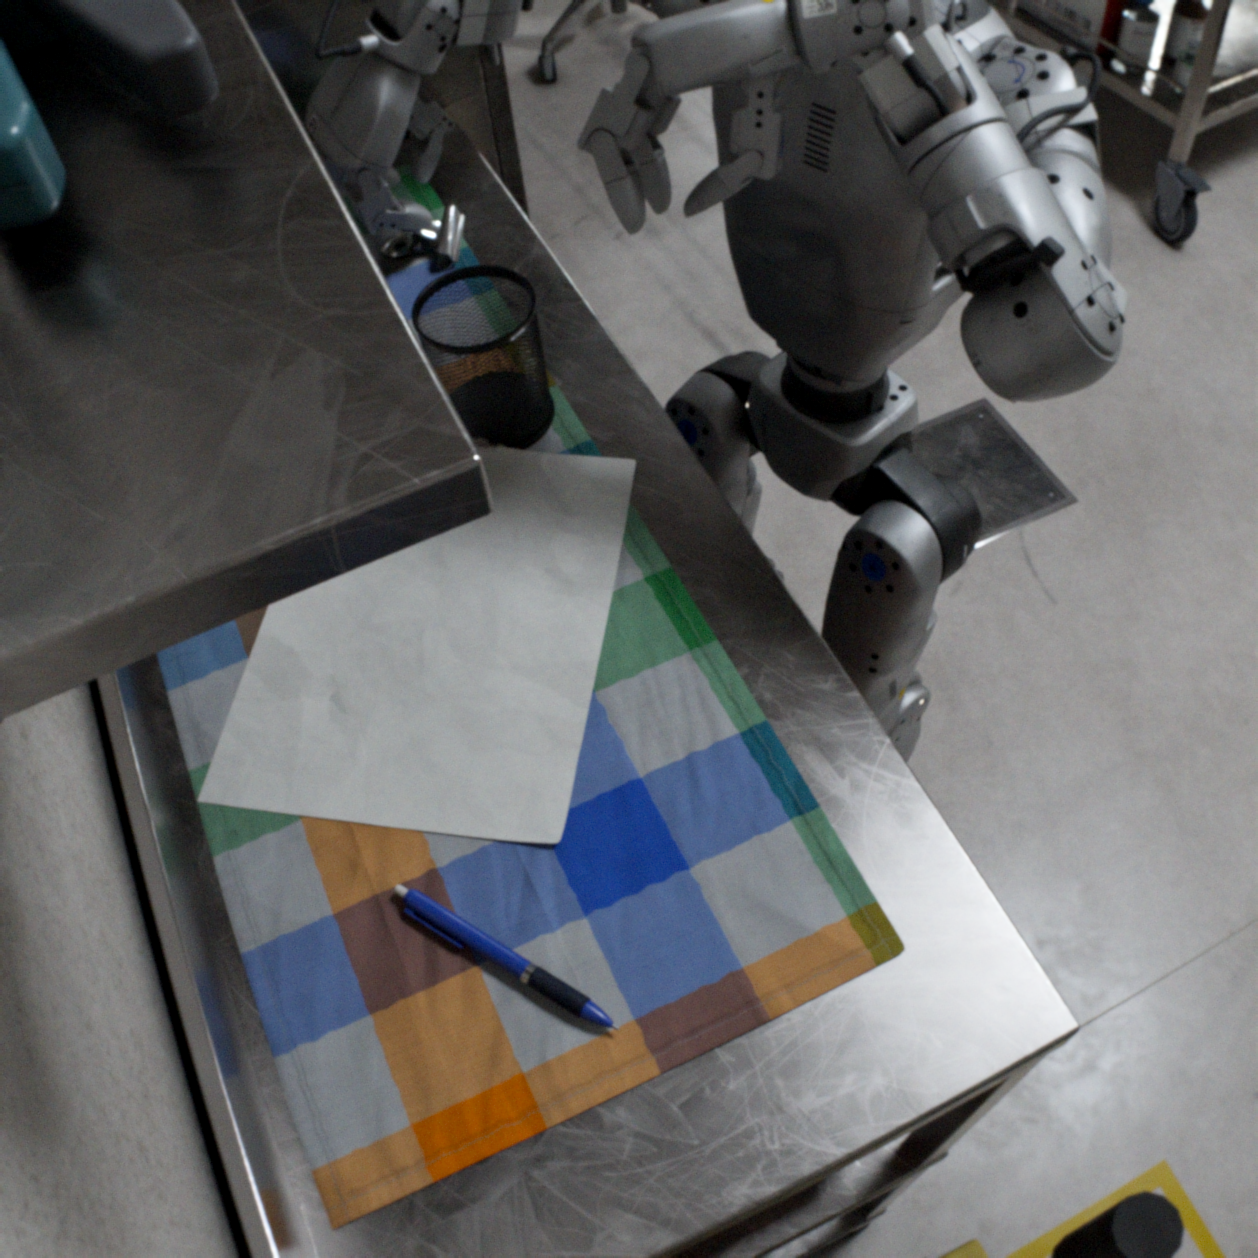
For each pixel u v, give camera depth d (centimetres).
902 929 58.9
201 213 29.0
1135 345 207.2
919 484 100.8
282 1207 50.9
